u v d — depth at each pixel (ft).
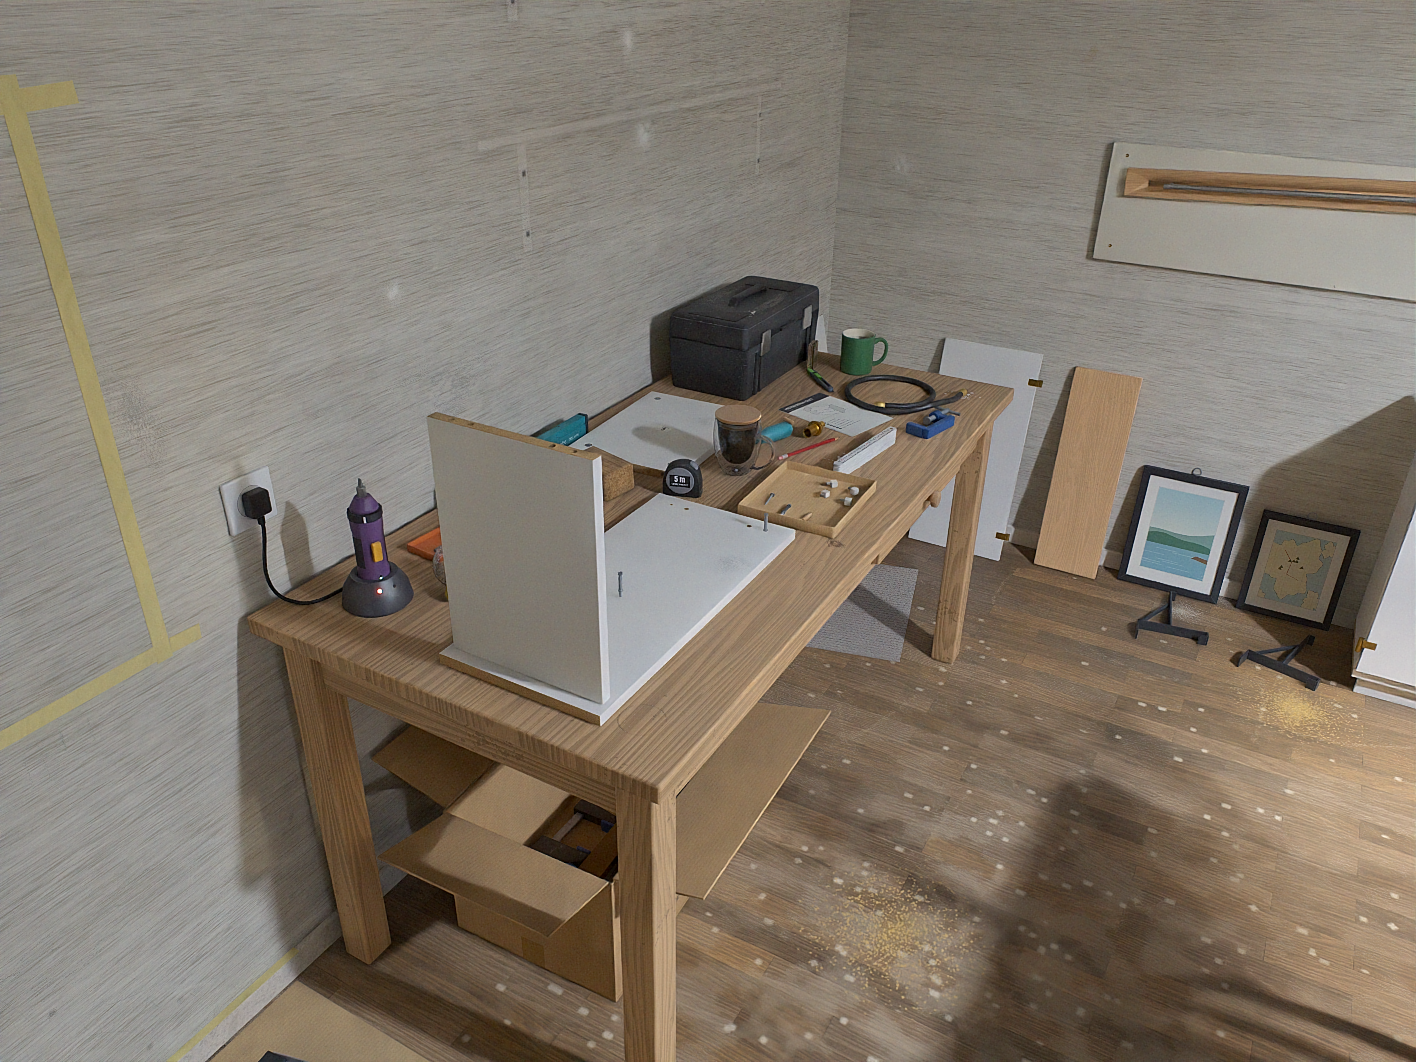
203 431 5.002
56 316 4.278
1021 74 9.434
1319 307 9.013
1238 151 8.847
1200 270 9.288
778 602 5.569
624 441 7.220
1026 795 7.909
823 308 11.156
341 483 5.842
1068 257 9.864
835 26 9.768
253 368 5.158
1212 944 6.736
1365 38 8.130
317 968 6.512
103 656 4.835
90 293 4.375
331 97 5.166
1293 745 8.440
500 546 4.617
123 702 4.985
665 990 5.221
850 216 10.757
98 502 4.631
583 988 6.405
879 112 10.190
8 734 4.530
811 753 8.299
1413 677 8.621
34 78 3.991
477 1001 6.319
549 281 7.007
